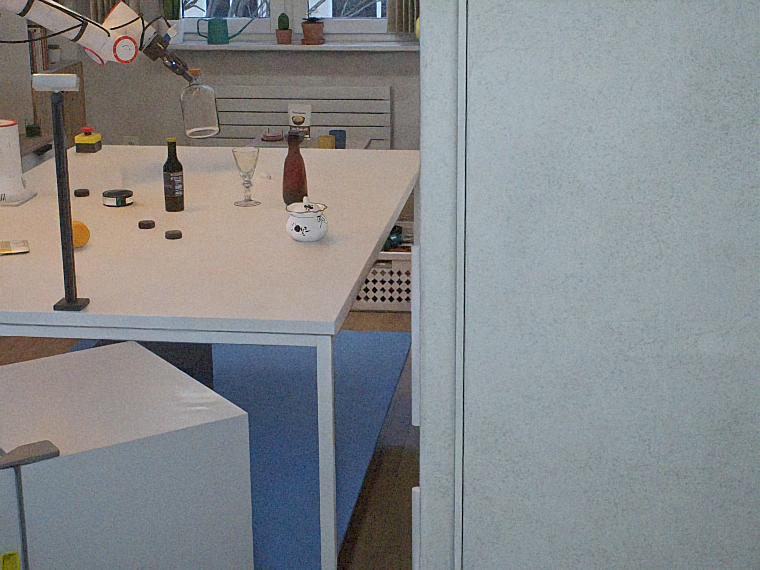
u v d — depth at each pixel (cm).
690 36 181.9
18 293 307.4
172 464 232.8
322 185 414.2
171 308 295.6
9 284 314.4
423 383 199.3
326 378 290.8
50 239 354.0
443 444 201.3
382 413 410.2
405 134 778.9
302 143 705.4
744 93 183.1
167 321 290.9
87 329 294.9
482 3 183.7
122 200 388.4
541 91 186.0
